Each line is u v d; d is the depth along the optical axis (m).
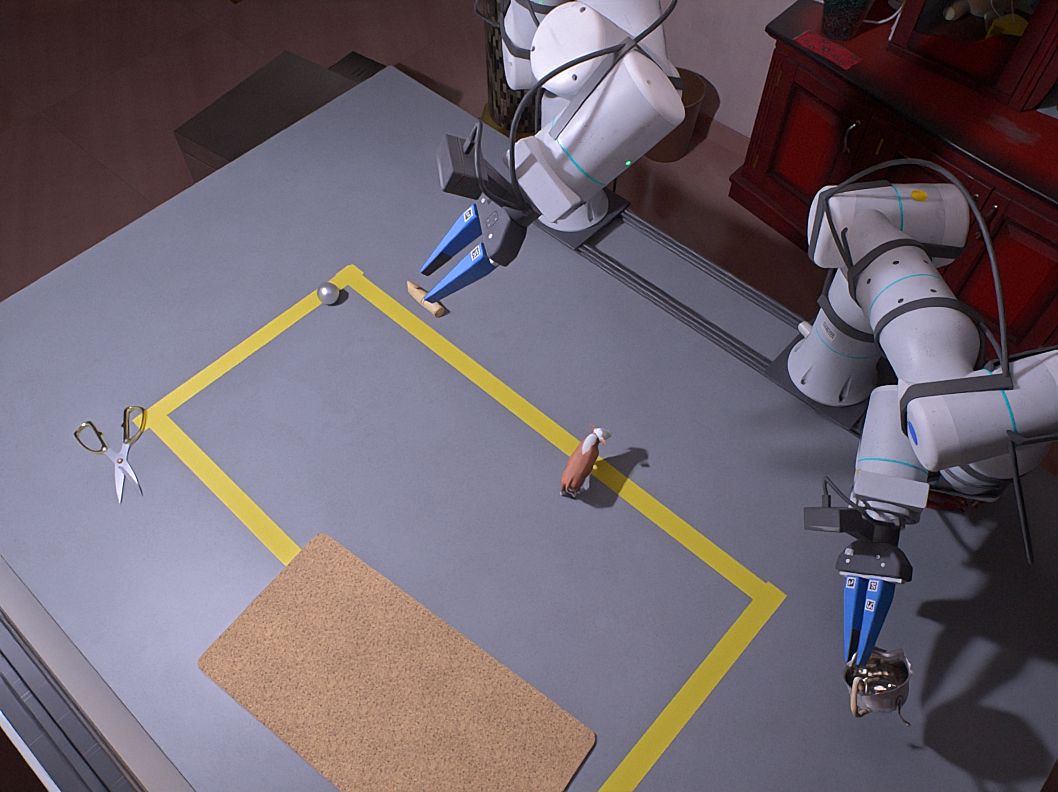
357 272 1.733
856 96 2.442
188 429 1.526
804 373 1.540
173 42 3.537
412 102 2.027
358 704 1.265
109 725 1.048
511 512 1.443
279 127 2.637
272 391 1.573
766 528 1.432
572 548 1.409
